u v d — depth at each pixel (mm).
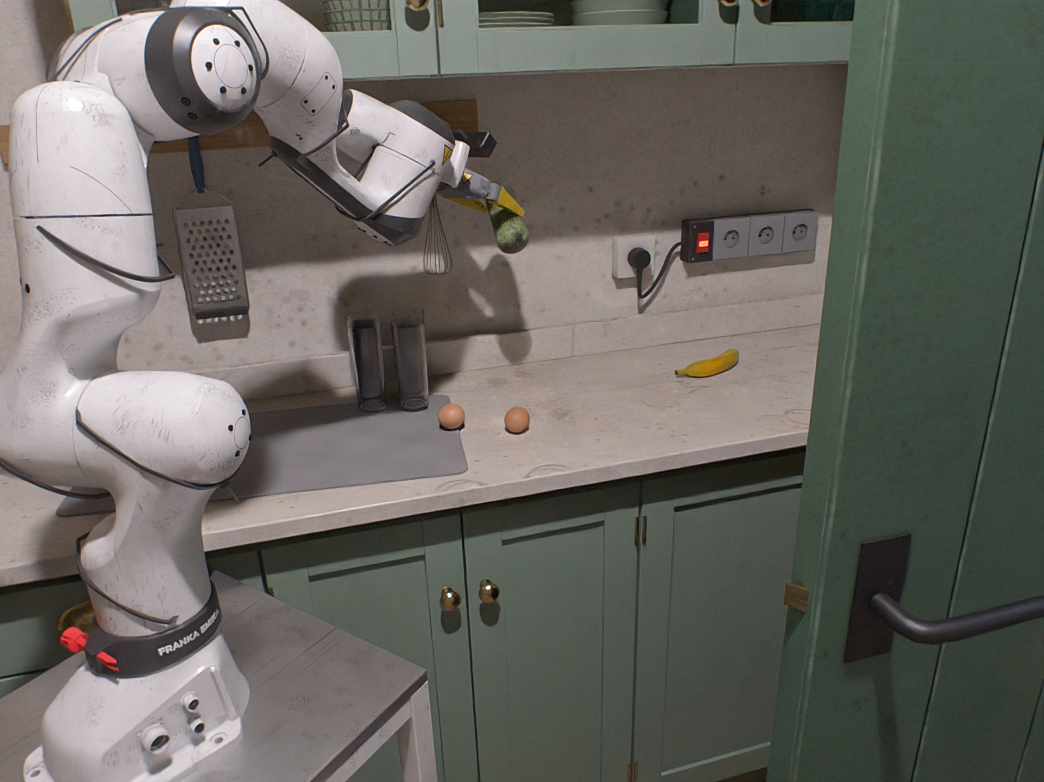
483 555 1232
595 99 1508
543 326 1642
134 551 707
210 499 1126
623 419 1344
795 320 1777
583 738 1443
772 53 1228
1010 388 602
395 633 1247
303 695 856
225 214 1350
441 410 1305
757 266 1736
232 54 661
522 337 1603
